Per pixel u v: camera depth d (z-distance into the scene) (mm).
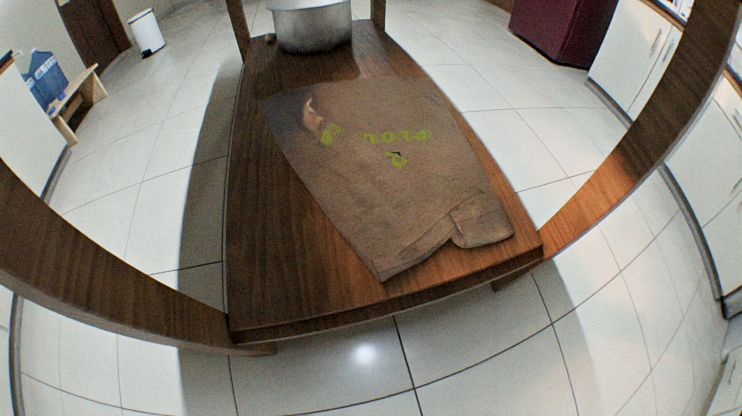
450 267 367
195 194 757
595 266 570
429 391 457
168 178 803
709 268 399
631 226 629
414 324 542
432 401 444
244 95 632
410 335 529
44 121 707
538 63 1287
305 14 615
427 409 435
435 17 1644
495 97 1010
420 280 358
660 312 429
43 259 77
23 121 534
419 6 1826
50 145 779
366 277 364
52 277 82
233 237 403
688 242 538
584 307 511
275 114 569
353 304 344
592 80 1122
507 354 482
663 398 249
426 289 368
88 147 995
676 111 104
